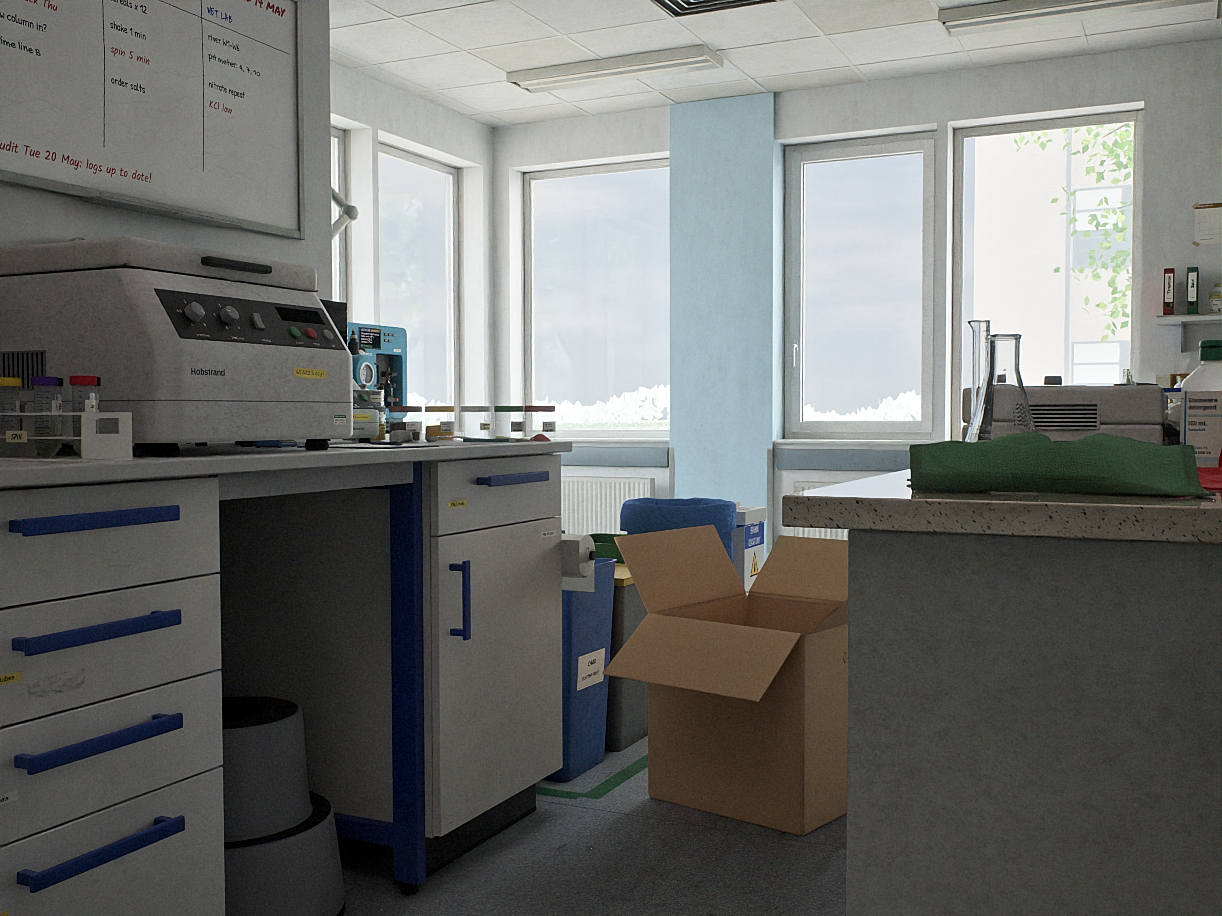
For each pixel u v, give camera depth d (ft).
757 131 24.025
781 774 9.113
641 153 25.272
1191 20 19.626
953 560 3.051
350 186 23.126
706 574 10.731
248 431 6.359
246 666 8.628
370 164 22.905
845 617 9.185
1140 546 2.862
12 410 5.740
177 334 5.950
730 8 18.873
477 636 8.330
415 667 7.869
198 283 6.341
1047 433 4.838
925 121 22.729
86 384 5.479
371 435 8.839
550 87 23.014
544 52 21.256
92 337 6.069
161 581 6.197
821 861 8.526
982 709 3.034
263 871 7.036
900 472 4.271
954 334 23.263
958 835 3.071
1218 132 20.616
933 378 23.466
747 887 8.062
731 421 24.487
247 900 6.979
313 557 8.329
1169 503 2.785
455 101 24.539
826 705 9.224
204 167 8.893
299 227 9.836
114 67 8.136
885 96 23.035
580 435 26.854
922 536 3.083
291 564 8.416
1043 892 2.986
